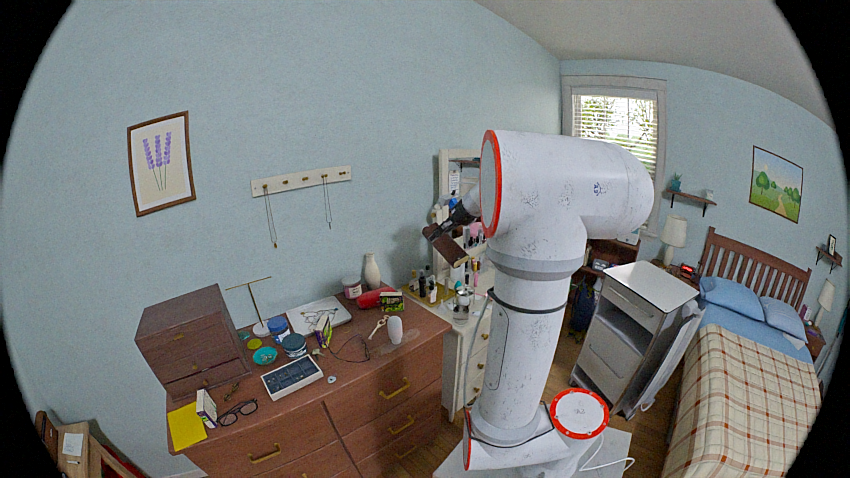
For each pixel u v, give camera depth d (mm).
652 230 1819
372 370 704
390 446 905
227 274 786
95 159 331
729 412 398
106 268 433
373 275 1108
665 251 1653
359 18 813
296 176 868
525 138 227
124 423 426
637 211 216
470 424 365
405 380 822
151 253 568
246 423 473
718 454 273
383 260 1255
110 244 439
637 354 937
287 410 540
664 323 831
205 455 386
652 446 834
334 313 963
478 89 1374
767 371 393
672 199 1610
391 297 961
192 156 607
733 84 749
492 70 1410
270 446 529
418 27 1000
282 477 570
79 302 331
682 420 646
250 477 490
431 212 1381
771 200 740
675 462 461
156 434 555
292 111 797
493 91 1464
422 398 944
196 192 649
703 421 480
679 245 1478
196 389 508
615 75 1635
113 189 417
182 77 485
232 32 535
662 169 1610
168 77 447
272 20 608
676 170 1515
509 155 218
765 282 858
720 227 1266
